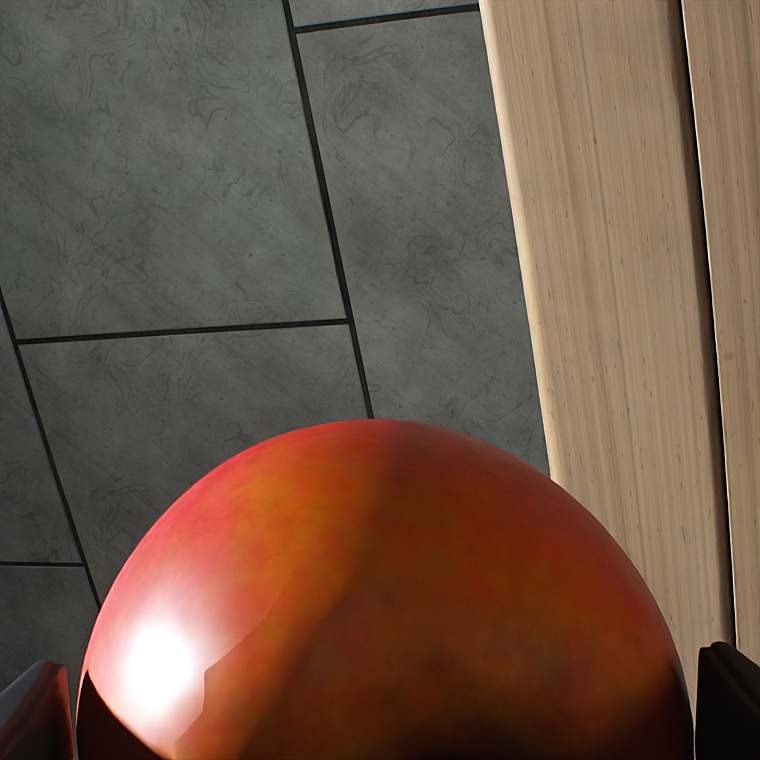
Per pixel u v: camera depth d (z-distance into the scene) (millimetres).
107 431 1529
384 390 1405
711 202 291
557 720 112
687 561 334
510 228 1286
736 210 290
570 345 316
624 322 310
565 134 294
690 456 321
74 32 1315
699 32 275
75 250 1431
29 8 1316
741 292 299
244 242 1371
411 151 1278
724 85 279
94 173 1382
